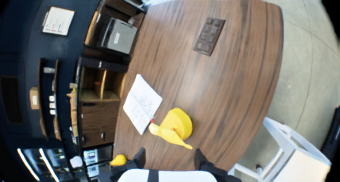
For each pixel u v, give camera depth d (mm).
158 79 398
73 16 985
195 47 300
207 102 280
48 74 1037
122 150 576
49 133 1167
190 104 313
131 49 1561
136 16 1565
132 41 1524
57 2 656
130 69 524
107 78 1915
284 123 500
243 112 217
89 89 1701
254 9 174
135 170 95
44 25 682
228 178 84
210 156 261
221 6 239
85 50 1403
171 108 357
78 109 1210
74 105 1170
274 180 106
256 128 191
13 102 515
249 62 207
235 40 227
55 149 1152
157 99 383
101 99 1505
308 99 329
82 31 1229
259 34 181
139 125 442
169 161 352
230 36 235
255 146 657
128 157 534
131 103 482
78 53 1335
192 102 309
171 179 81
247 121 208
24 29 405
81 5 989
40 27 637
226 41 243
